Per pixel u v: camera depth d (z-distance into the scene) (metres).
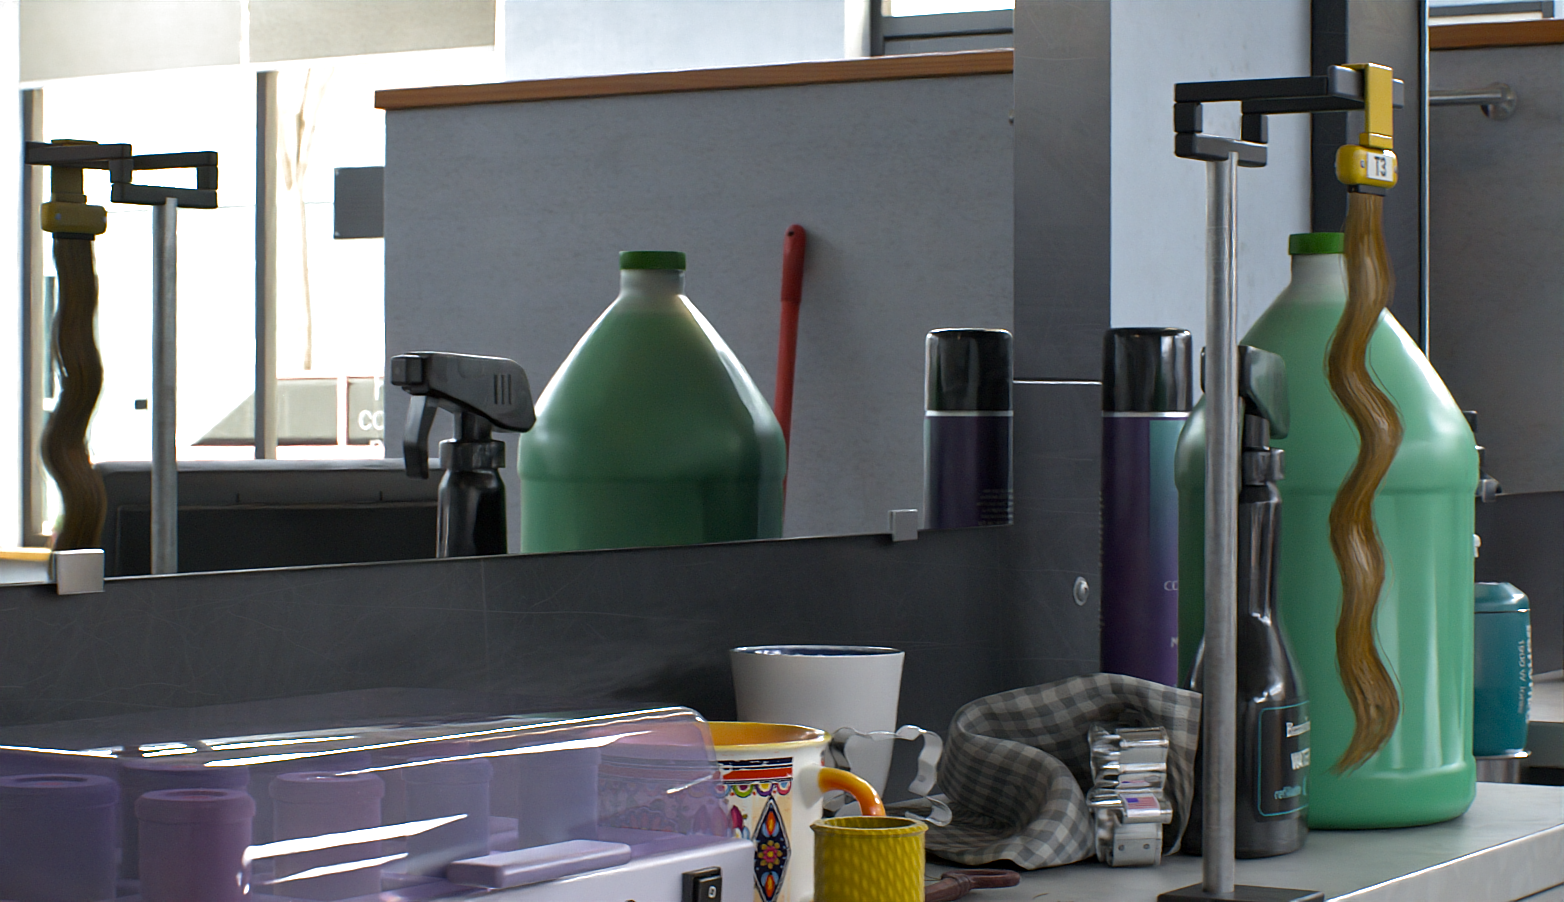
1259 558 1.531
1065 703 1.507
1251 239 2.172
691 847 1.134
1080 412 1.910
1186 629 1.663
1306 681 1.555
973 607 1.807
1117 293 2.010
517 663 1.464
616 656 1.527
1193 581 1.654
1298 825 1.535
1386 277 1.340
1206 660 1.369
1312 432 1.607
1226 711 1.366
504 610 1.456
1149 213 2.046
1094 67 1.922
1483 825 1.632
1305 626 1.608
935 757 1.470
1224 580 1.365
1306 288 1.660
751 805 1.193
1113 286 2.006
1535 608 2.554
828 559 1.681
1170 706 1.490
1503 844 1.564
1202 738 1.516
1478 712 2.097
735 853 1.147
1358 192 1.322
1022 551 1.853
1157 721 1.492
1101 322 1.931
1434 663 1.619
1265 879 1.449
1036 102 1.863
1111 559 1.829
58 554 1.216
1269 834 1.513
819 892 1.141
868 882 1.130
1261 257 2.185
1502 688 2.099
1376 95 1.326
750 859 1.155
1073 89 1.900
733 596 1.609
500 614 1.454
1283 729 1.518
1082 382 1.913
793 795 1.204
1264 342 1.650
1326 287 1.656
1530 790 1.779
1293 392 1.621
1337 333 1.329
